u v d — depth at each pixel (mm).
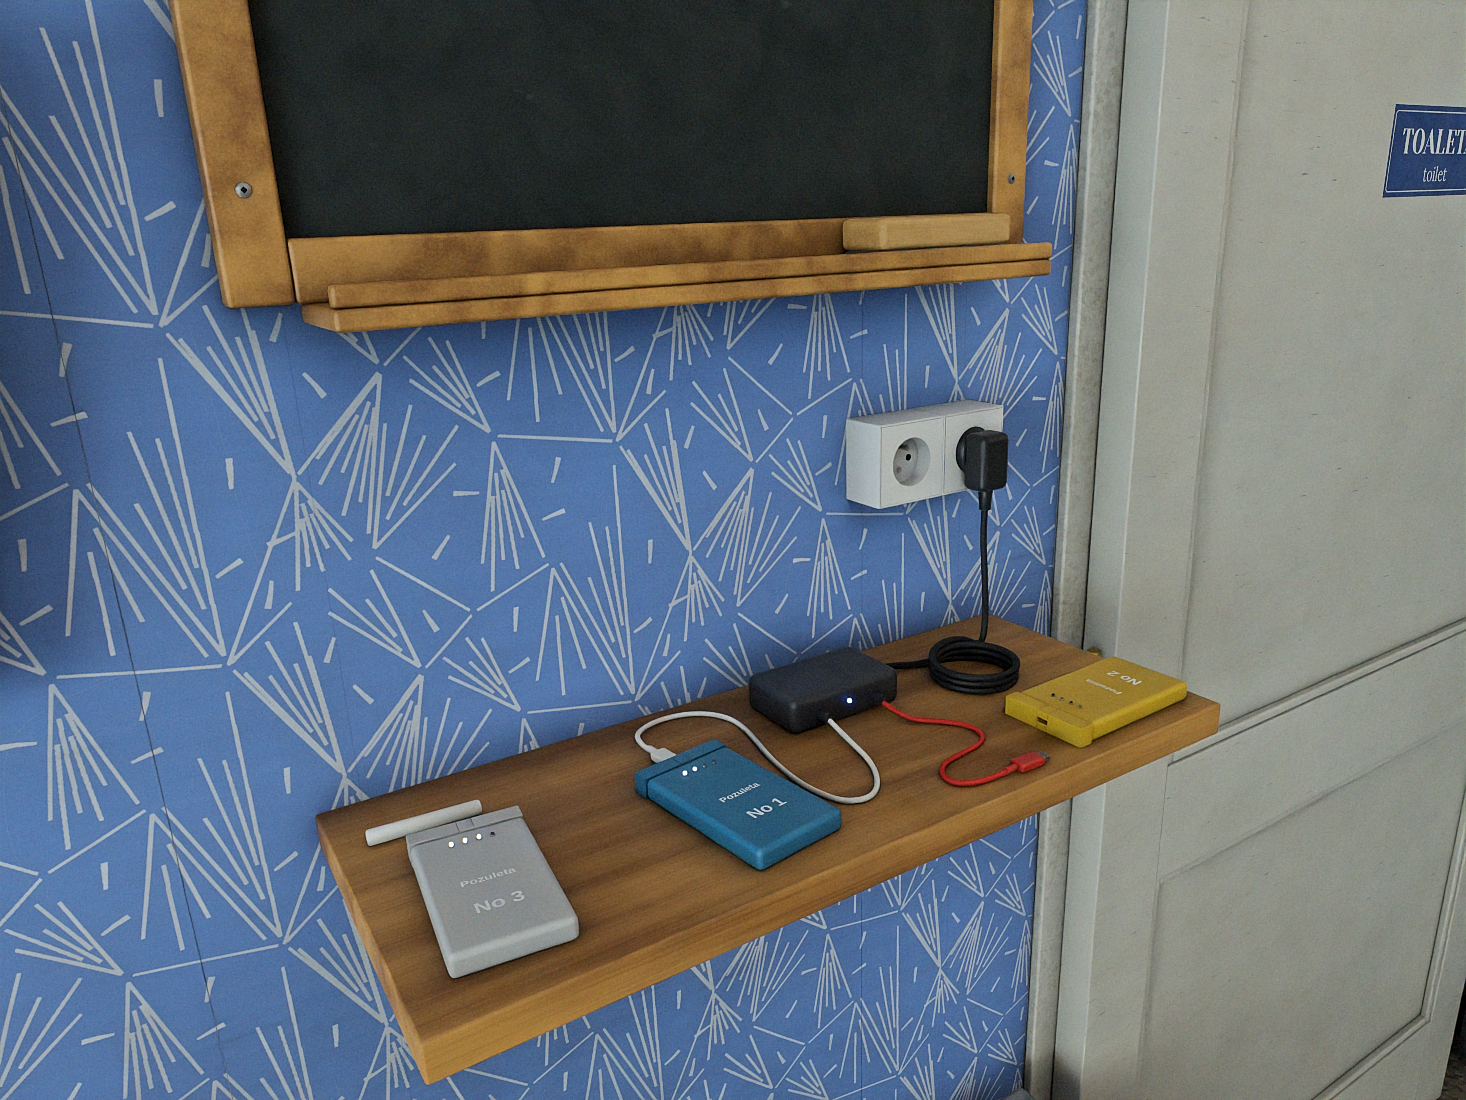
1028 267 767
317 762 663
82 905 609
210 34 522
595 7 628
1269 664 1182
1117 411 944
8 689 563
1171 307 920
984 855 1052
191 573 598
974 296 866
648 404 728
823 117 731
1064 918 1129
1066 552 989
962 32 777
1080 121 883
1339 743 1291
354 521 640
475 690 710
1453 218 1164
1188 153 884
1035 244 766
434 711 698
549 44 619
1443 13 1058
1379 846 1459
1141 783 1076
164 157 543
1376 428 1184
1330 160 1016
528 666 727
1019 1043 1168
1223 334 992
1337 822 1371
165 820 623
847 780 687
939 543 913
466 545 682
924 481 830
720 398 758
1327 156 1012
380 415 633
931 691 811
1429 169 1113
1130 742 723
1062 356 939
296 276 569
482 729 720
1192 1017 1286
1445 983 1689
